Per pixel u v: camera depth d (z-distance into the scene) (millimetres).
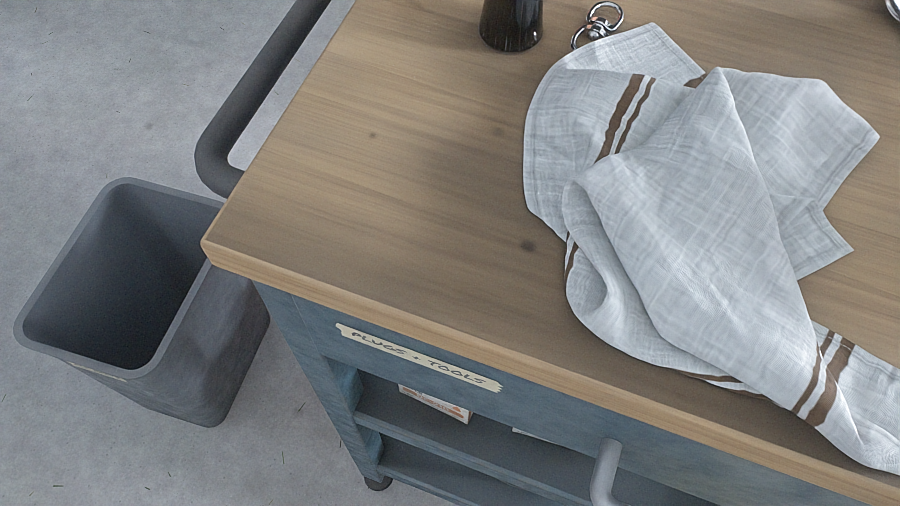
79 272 994
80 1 1716
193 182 1454
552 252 410
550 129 448
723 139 414
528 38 478
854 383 370
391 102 465
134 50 1637
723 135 416
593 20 491
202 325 1000
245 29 1674
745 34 499
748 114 440
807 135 439
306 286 403
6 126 1522
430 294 395
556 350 379
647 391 369
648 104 448
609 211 383
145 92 1574
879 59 489
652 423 384
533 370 382
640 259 373
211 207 1005
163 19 1688
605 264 379
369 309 396
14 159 1479
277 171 436
